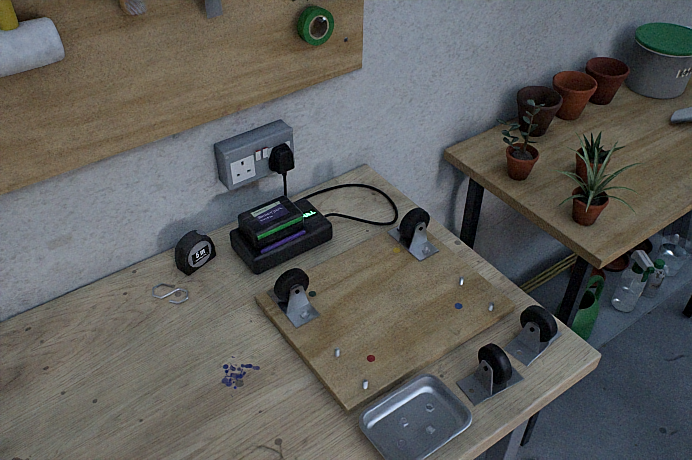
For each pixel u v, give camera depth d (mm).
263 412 989
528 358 1062
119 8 912
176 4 958
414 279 1171
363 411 963
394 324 1094
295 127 1278
